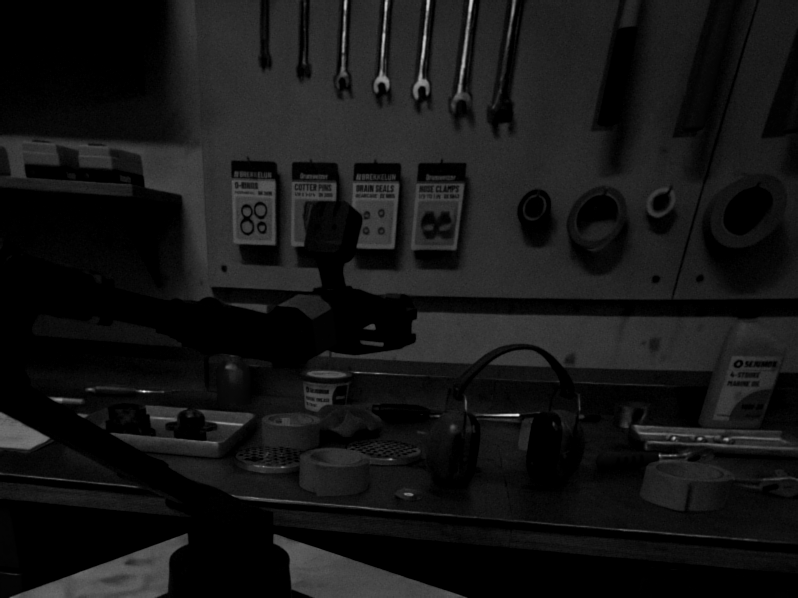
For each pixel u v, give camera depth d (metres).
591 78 1.382
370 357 1.675
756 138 1.378
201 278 1.676
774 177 1.351
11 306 0.431
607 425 1.532
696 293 1.487
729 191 1.367
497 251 1.517
